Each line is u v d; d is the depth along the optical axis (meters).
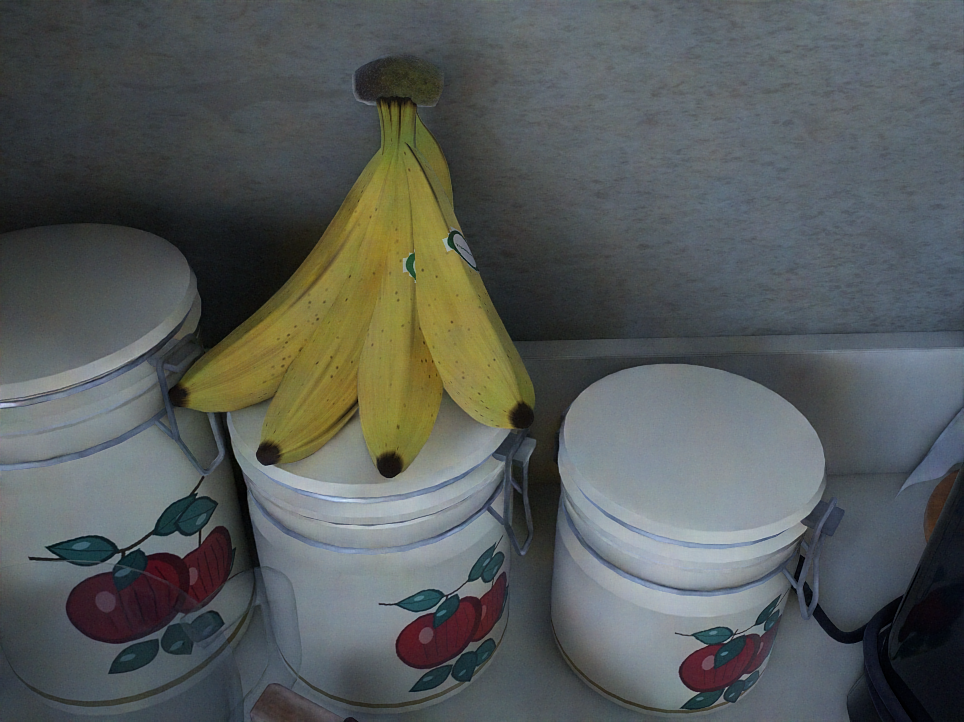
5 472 0.356
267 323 0.376
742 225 0.508
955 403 0.561
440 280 0.379
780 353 0.533
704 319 0.543
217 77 0.448
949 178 0.496
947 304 0.544
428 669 0.432
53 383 0.334
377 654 0.418
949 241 0.519
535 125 0.469
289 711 0.359
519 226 0.502
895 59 0.456
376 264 0.385
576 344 0.539
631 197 0.495
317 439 0.355
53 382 0.334
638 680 0.433
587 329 0.544
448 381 0.365
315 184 0.483
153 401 0.369
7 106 0.452
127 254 0.405
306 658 0.437
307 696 0.461
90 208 0.485
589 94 0.460
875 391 0.553
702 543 0.370
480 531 0.404
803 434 0.416
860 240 0.516
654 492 0.386
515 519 0.561
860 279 0.532
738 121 0.472
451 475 0.366
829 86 0.463
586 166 0.483
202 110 0.457
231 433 0.387
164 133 0.463
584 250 0.513
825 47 0.451
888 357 0.538
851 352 0.535
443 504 0.372
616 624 0.419
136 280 0.386
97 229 0.424
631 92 0.461
